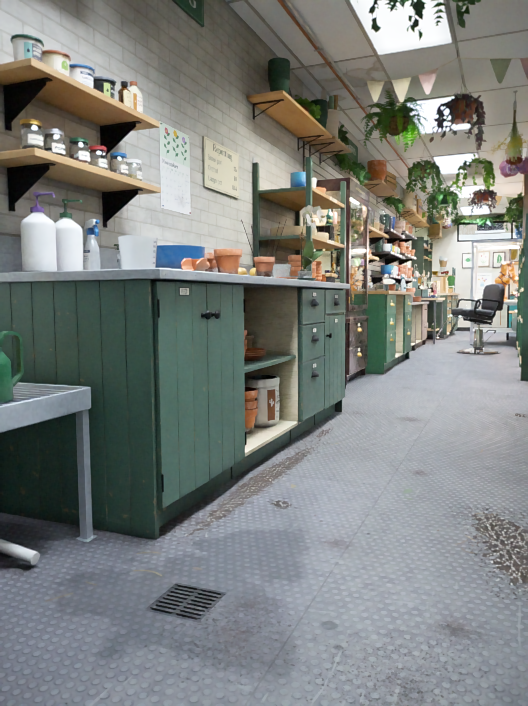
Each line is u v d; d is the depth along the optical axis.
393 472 2.685
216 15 3.720
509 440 3.272
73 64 2.291
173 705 1.152
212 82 3.695
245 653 1.320
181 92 3.354
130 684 1.216
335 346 3.848
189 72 3.430
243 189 4.167
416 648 1.334
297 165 5.203
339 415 4.006
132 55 2.915
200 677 1.237
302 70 5.004
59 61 2.180
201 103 3.572
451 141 7.306
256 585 1.633
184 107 3.389
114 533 2.005
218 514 2.172
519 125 6.646
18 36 2.034
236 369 2.443
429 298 10.093
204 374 2.185
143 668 1.269
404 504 2.267
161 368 1.911
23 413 1.660
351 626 1.426
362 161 7.461
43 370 2.067
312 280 3.455
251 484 2.517
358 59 4.782
